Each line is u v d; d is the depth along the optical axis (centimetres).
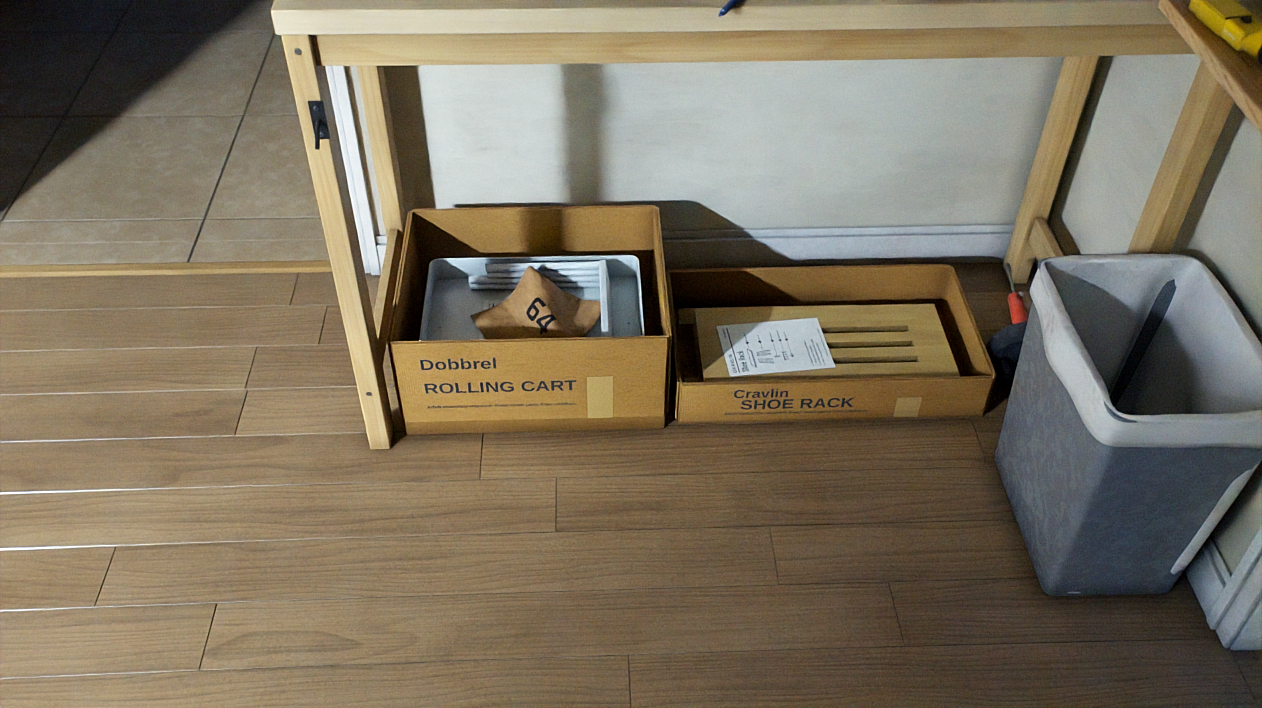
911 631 191.5
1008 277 258.9
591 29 160.8
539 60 166.9
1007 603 195.9
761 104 234.2
